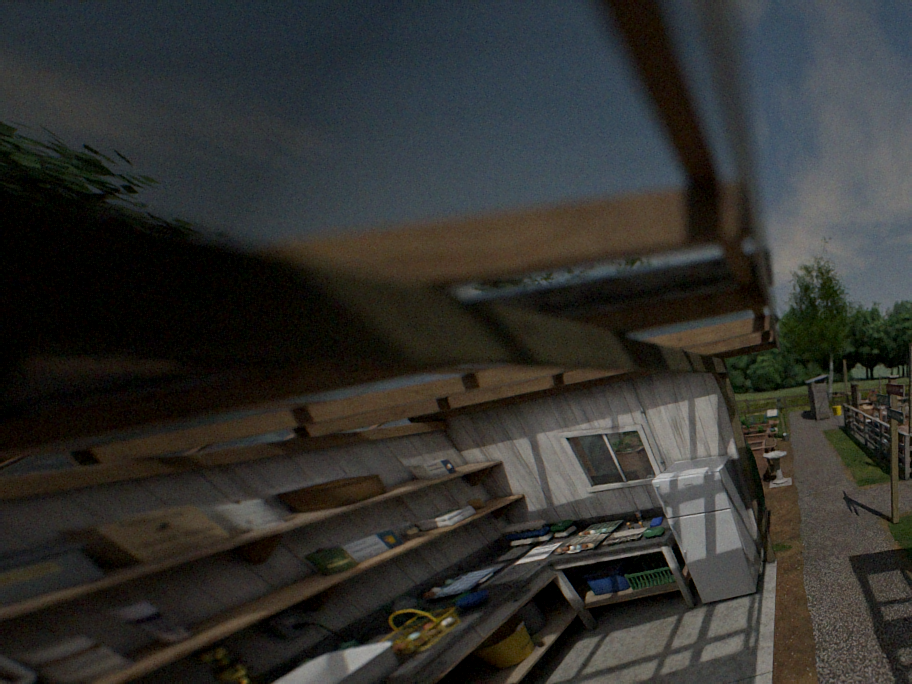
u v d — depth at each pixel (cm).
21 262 20.3
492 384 142.6
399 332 40.0
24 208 20.6
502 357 54.1
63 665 102.5
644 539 262.7
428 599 202.8
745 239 53.9
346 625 174.1
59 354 22.5
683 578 284.9
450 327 46.3
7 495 103.3
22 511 106.6
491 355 52.1
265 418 129.3
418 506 215.6
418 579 208.7
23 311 20.1
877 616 271.3
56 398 77.8
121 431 83.8
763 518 332.8
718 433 290.2
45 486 108.7
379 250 42.7
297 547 162.0
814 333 2116.6
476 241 44.5
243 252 29.0
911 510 463.0
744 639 258.0
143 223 24.5
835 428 1166.3
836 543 391.0
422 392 137.9
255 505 142.8
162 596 126.9
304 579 160.8
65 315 21.3
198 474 138.8
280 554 156.6
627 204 46.6
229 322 27.6
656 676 231.6
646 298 102.8
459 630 175.7
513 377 143.4
